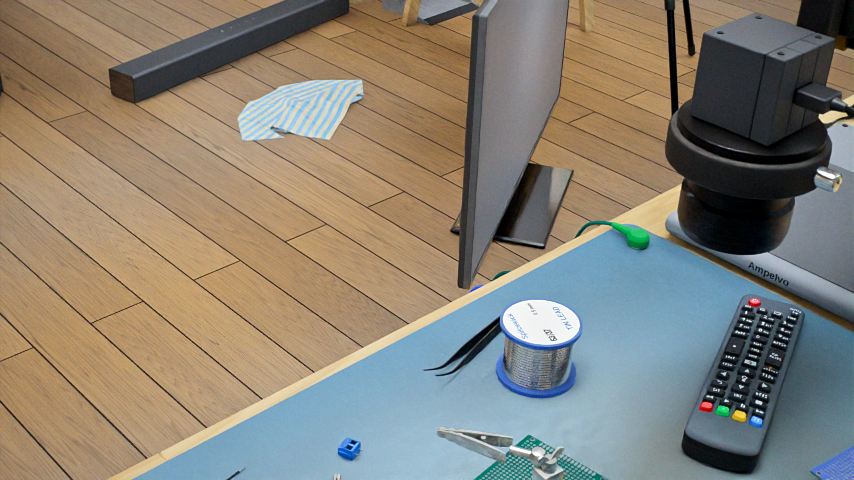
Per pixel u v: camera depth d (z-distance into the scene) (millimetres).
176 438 1868
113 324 2134
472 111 1969
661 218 943
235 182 2624
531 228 2460
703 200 647
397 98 3054
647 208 957
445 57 3313
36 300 2192
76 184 2592
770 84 592
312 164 2712
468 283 2153
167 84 3039
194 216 2486
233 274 2293
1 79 3080
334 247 2394
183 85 3083
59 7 3567
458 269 2149
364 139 2836
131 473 665
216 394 1968
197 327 2135
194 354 2063
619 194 2634
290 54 3295
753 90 601
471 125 1983
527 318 737
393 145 2813
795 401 739
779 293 852
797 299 846
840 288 817
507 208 2532
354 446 678
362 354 771
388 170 2699
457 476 669
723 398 708
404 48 3363
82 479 1779
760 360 749
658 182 2691
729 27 620
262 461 675
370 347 778
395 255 2375
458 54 3336
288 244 2399
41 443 1846
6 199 2523
